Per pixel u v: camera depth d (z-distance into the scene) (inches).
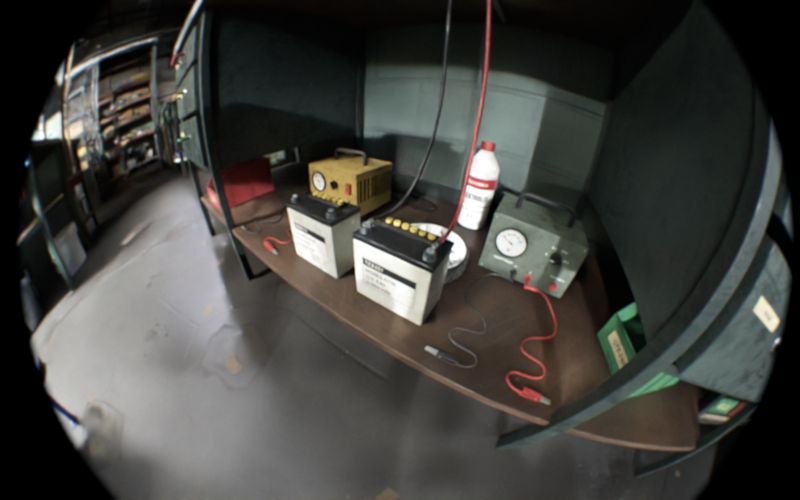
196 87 12.03
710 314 2.21
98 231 27.58
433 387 17.49
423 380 18.03
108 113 46.52
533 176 24.51
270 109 19.96
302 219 15.73
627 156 10.85
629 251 8.88
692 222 3.91
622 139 11.86
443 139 28.59
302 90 22.13
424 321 14.37
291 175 36.56
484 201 22.91
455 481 10.56
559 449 11.44
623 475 6.55
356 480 10.34
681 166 4.65
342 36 22.03
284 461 10.43
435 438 13.66
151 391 9.96
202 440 9.13
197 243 30.41
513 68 19.31
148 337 14.44
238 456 9.44
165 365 13.02
